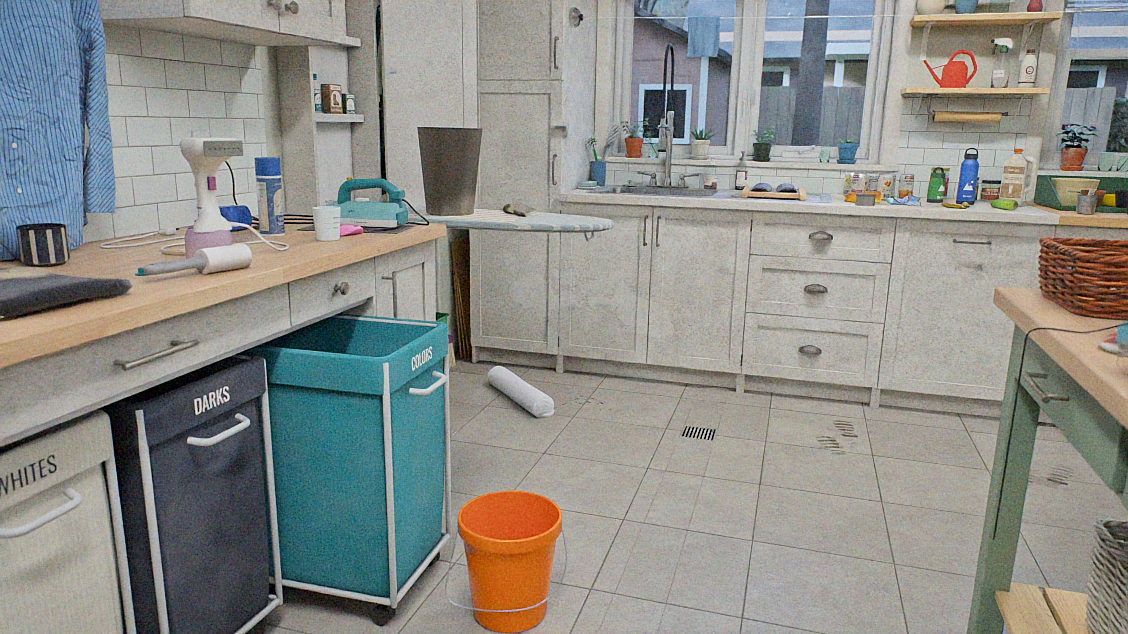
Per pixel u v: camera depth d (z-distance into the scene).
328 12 2.333
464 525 1.979
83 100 1.844
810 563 2.266
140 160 2.103
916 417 3.431
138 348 1.386
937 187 3.522
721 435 3.193
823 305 3.495
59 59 1.748
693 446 3.078
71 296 1.290
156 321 1.366
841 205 3.363
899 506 2.618
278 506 1.934
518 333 3.965
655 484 2.747
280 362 1.824
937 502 2.651
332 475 1.870
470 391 3.663
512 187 3.805
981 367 3.357
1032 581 2.195
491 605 1.907
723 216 3.531
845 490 2.727
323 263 1.834
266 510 1.947
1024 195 3.688
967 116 3.584
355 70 2.992
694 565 2.246
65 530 1.359
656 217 3.622
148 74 2.104
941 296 3.343
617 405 3.514
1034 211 3.253
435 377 2.054
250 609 1.822
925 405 3.529
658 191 4.088
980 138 3.690
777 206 3.425
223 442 1.676
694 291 3.653
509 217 2.683
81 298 1.312
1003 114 3.556
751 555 2.303
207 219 1.717
